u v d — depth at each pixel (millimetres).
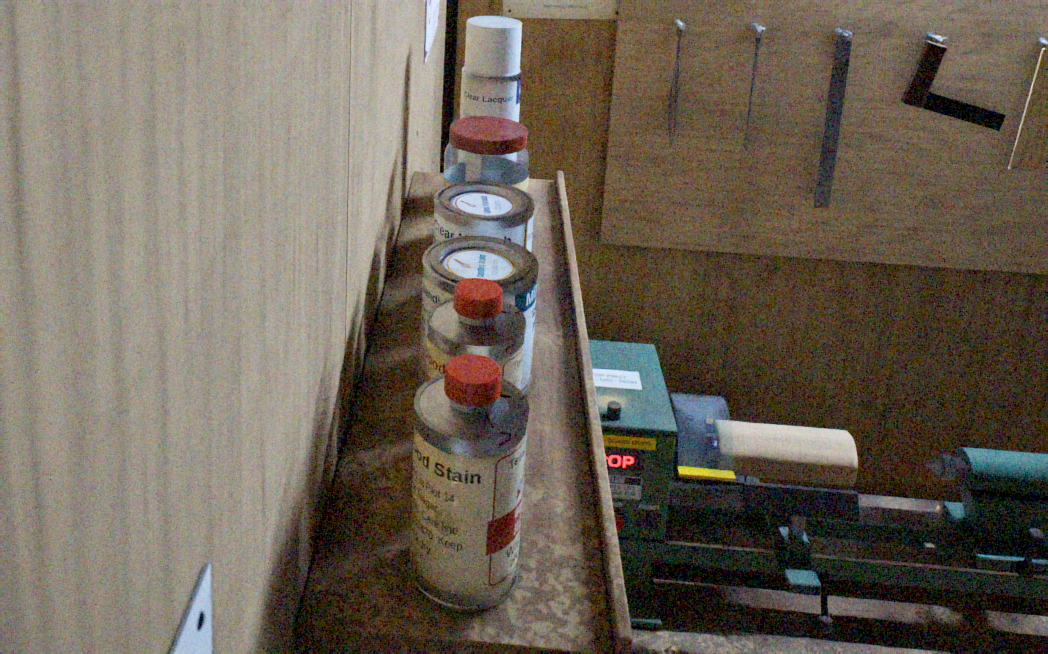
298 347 482
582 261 1779
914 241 1696
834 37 1629
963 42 1611
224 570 359
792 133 1673
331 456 613
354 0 608
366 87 687
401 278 887
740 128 1679
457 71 1719
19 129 185
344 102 589
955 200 1673
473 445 497
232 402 358
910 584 1497
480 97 1028
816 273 1743
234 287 352
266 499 426
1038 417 1767
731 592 1587
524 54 1701
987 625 1538
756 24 1634
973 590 1489
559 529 584
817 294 1752
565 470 636
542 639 506
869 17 1616
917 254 1701
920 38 1616
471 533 510
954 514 1565
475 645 503
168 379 282
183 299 293
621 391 1564
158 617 285
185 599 311
